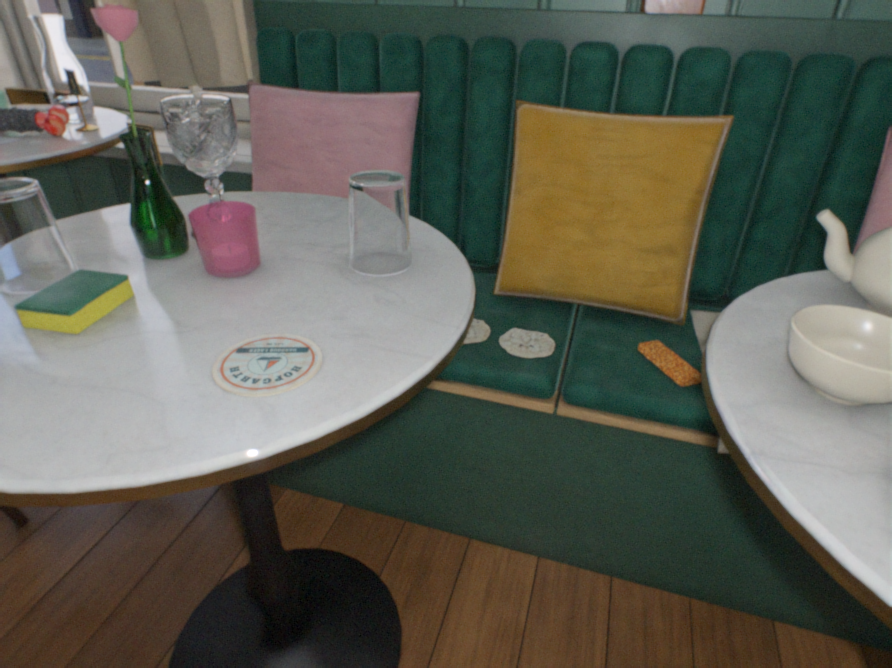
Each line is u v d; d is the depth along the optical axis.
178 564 1.141
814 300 0.591
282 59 1.217
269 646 0.936
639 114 1.058
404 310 0.556
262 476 0.763
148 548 1.172
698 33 0.998
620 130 0.986
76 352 0.483
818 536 0.341
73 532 1.202
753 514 0.952
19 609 1.054
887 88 0.932
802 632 1.046
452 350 0.514
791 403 0.442
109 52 1.654
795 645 1.024
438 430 1.073
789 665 0.994
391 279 0.614
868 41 0.934
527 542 1.159
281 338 0.505
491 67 1.098
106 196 1.693
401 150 1.128
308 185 1.165
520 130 1.056
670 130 0.968
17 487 0.359
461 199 1.264
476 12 1.087
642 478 0.984
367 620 1.023
